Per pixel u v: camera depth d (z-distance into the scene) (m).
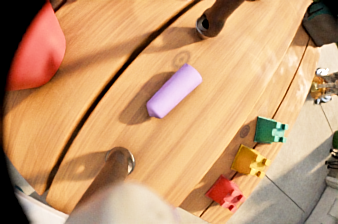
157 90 0.163
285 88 0.567
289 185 1.181
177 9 0.162
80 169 0.148
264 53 0.190
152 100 0.145
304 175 1.230
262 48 0.189
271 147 0.563
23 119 0.125
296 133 1.152
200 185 0.505
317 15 0.467
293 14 0.206
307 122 1.186
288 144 1.134
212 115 0.178
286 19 0.201
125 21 0.149
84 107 0.147
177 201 0.175
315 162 1.267
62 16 0.127
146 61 0.158
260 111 0.541
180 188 0.174
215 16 0.120
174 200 0.174
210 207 0.520
